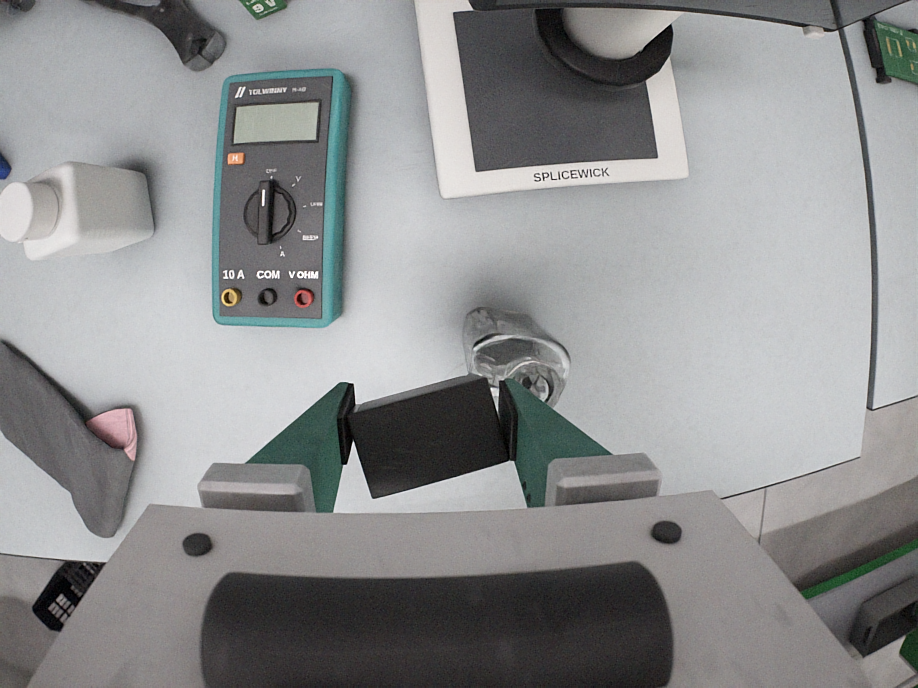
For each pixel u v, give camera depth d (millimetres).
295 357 389
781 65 356
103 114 338
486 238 378
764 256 390
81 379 382
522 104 335
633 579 70
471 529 101
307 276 341
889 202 385
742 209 382
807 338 407
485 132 338
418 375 396
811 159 375
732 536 94
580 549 94
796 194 381
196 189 358
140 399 389
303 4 333
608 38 200
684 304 395
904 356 419
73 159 343
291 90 314
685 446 421
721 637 69
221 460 403
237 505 111
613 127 340
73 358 378
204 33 314
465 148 341
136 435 381
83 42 320
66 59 322
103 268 365
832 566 1558
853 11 124
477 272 383
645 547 94
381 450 173
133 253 364
